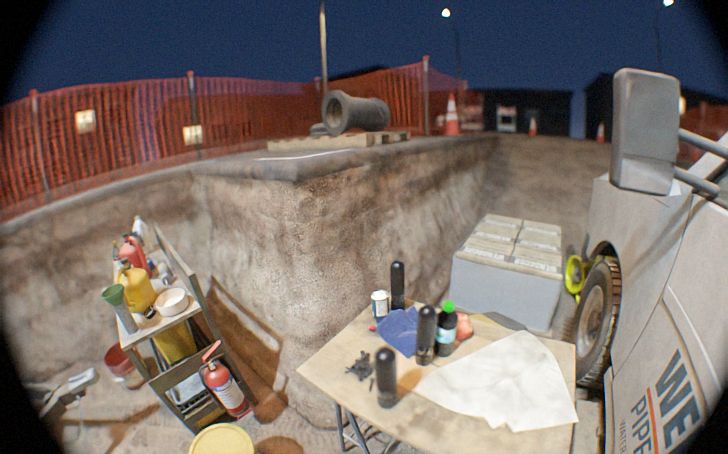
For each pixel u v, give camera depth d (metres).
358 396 0.597
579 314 1.366
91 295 1.390
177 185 2.233
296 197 1.311
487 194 4.288
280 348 1.379
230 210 1.870
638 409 0.361
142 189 1.907
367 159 1.729
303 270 1.382
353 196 1.628
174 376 0.800
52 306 1.030
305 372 0.676
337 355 0.746
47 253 1.070
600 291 1.148
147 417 0.912
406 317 0.848
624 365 0.559
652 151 0.374
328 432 1.080
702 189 0.294
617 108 0.422
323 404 1.155
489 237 1.990
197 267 2.273
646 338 0.480
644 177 0.404
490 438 0.431
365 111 2.157
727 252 0.202
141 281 0.841
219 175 1.865
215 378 0.862
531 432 0.414
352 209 1.616
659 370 0.349
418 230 2.286
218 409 1.021
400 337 0.781
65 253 1.238
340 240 1.537
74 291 1.260
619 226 0.959
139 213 1.902
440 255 2.504
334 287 1.466
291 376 1.282
